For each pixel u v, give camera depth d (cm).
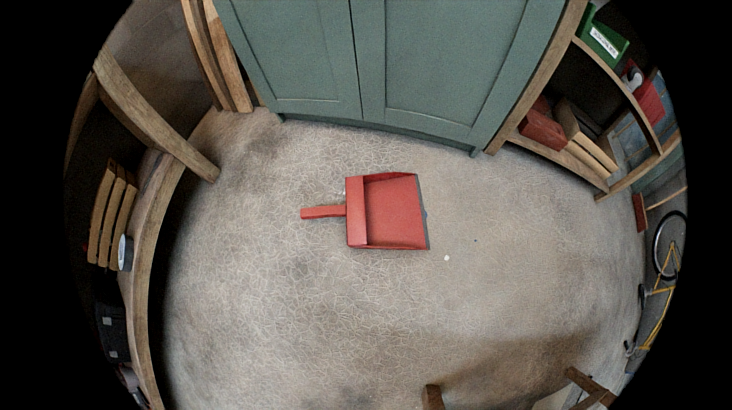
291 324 41.7
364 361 37.6
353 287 45.8
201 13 25.3
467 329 39.4
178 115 62.4
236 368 33.6
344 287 45.9
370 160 60.1
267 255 49.4
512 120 42.4
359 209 47.5
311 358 37.8
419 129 53.0
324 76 43.2
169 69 41.3
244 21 25.2
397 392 33.1
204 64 50.5
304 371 35.9
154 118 25.5
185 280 44.8
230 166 63.1
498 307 40.8
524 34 17.3
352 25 28.0
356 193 49.2
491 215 51.5
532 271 43.5
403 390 33.3
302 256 49.2
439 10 20.9
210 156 66.7
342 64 37.9
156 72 33.5
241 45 32.2
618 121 29.1
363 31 28.6
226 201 57.0
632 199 46.4
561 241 45.7
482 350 36.2
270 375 34.3
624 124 56.3
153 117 25.0
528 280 42.6
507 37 20.2
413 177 57.1
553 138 42.9
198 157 49.2
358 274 47.1
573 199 51.4
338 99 50.7
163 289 41.8
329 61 38.3
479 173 57.1
